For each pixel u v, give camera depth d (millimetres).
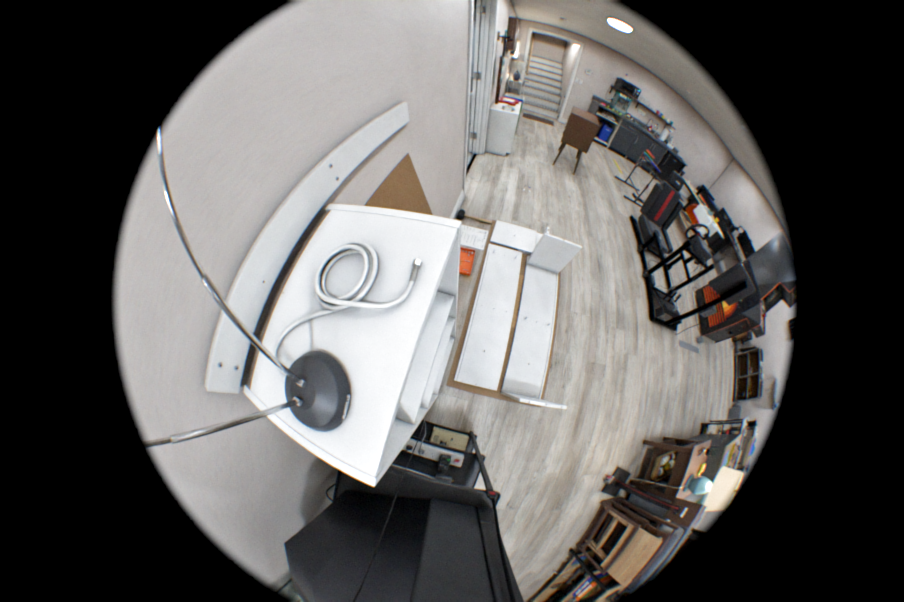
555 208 1736
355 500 323
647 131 1831
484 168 1946
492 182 1848
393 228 292
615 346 1246
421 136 597
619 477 816
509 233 1558
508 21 658
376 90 280
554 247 1194
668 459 608
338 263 270
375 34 136
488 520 302
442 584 85
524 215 1678
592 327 1305
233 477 110
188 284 95
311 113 184
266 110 105
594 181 2007
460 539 221
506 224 1596
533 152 2164
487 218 1652
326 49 97
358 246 257
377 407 202
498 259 1477
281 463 269
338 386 191
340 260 272
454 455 662
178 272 76
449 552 175
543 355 1223
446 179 1088
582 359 1223
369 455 179
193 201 72
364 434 189
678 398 1005
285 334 225
